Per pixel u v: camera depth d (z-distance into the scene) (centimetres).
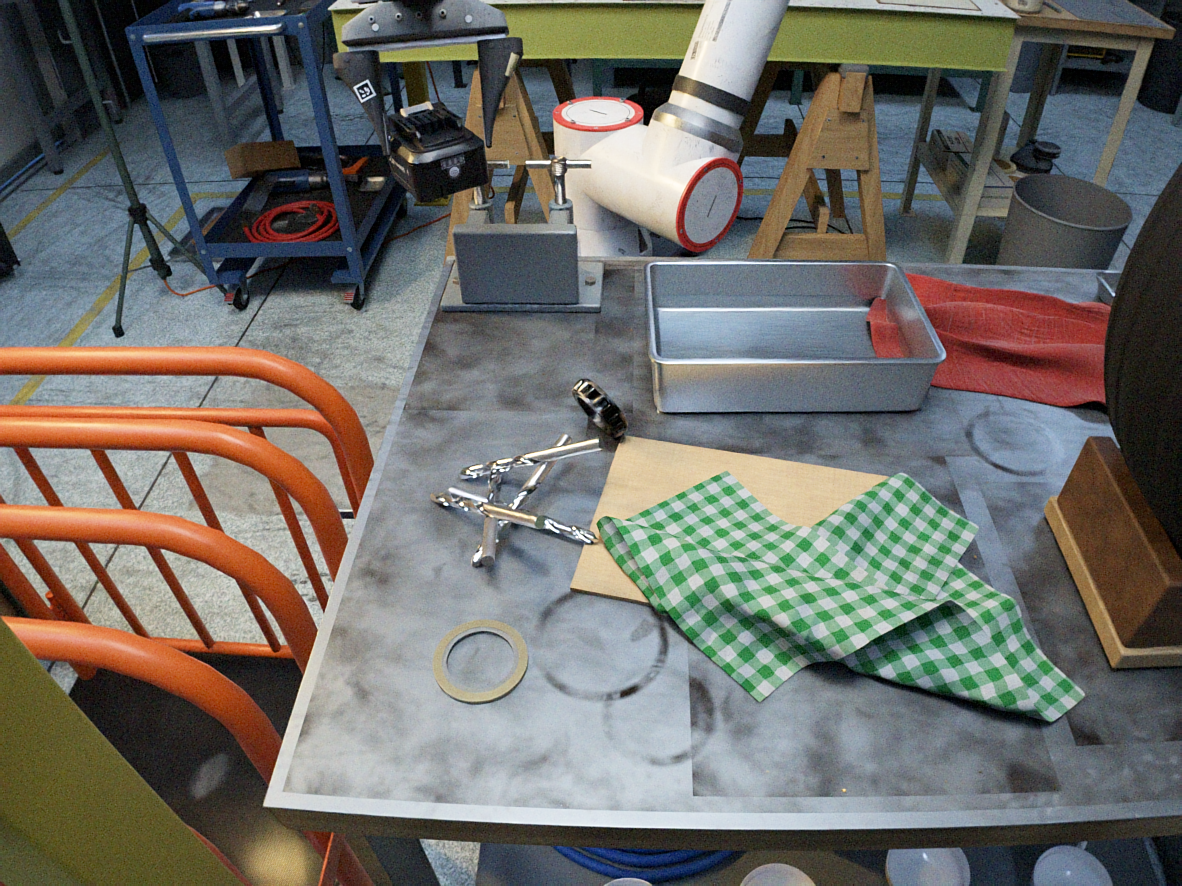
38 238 272.6
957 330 81.2
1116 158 311.8
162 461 185.9
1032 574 59.2
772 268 80.9
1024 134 252.8
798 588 54.3
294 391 92.4
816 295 82.7
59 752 31.9
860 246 206.1
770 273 81.2
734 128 93.6
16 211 290.4
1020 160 239.5
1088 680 52.3
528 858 101.1
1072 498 59.3
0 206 294.7
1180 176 40.7
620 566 59.7
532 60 245.7
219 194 292.0
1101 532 55.1
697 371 69.7
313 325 226.4
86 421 81.8
